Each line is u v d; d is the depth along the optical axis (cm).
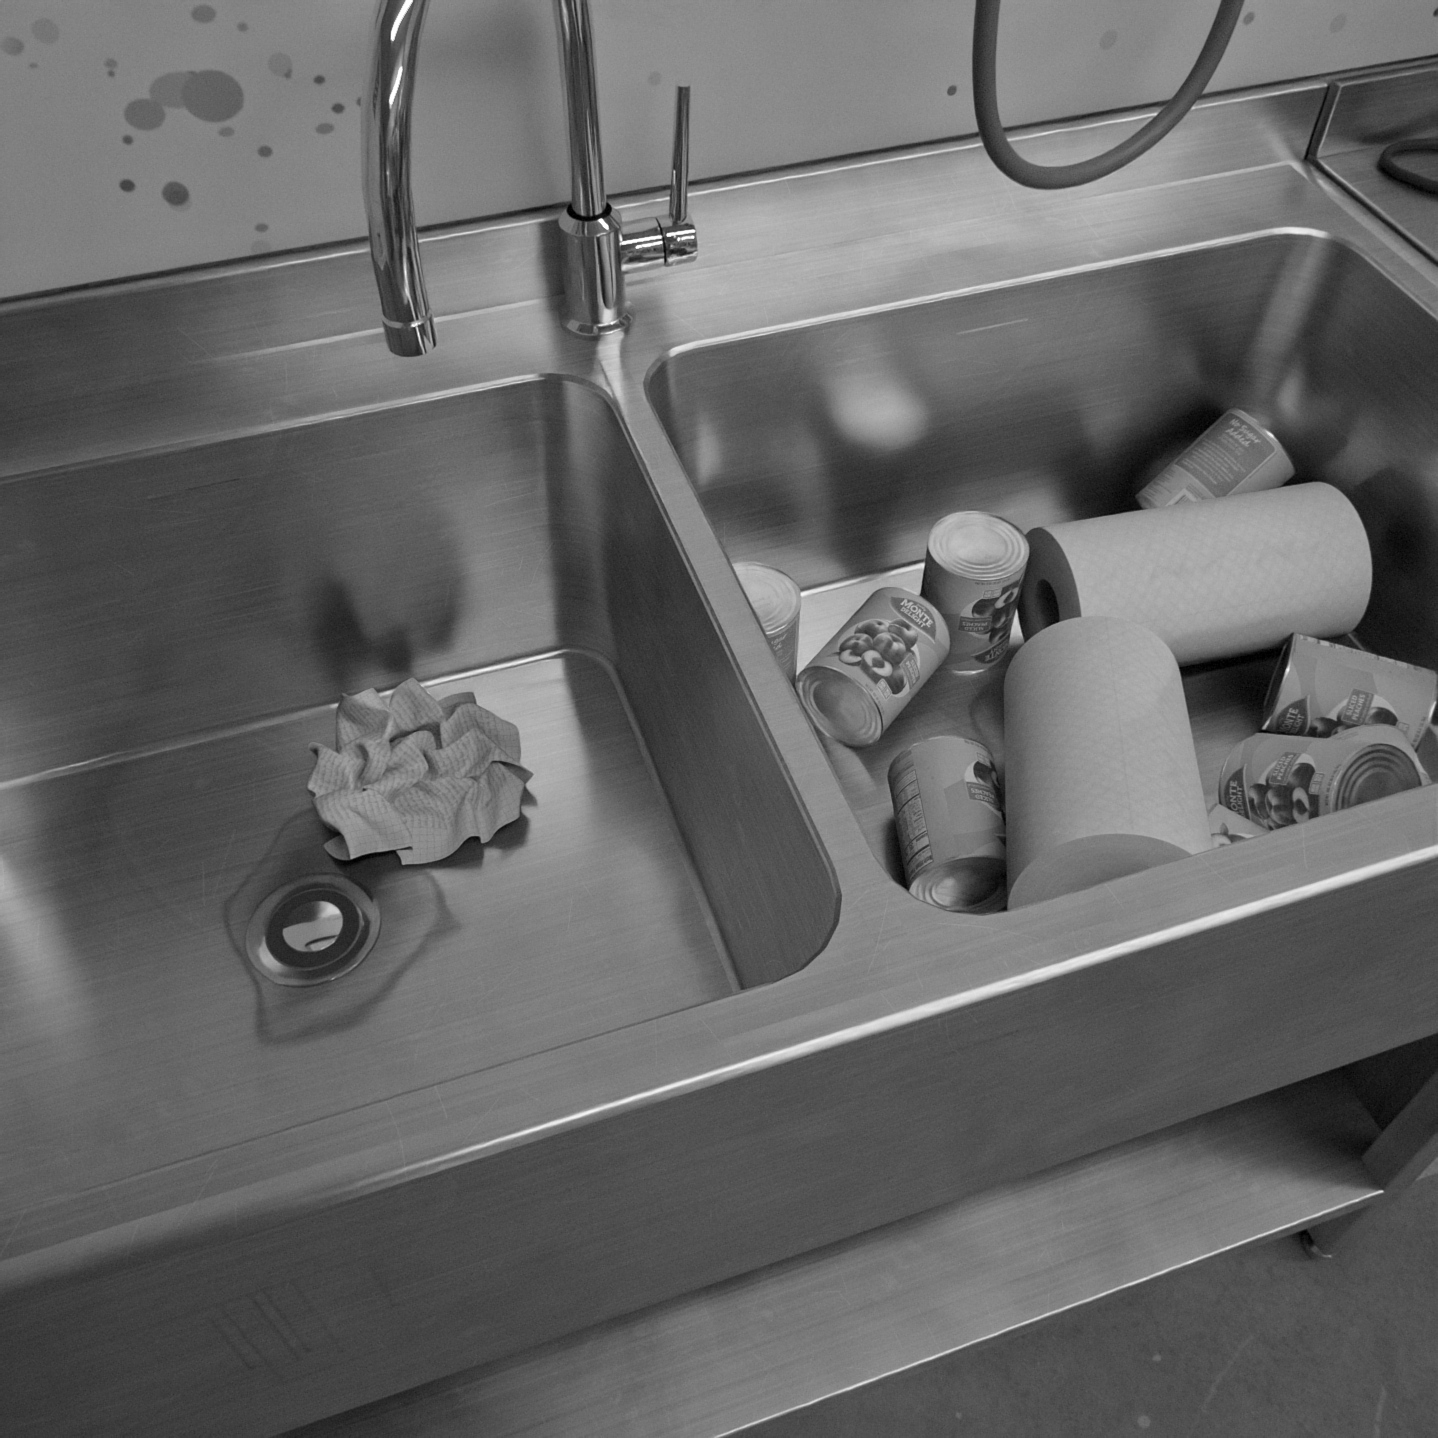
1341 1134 131.9
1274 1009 77.8
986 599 103.3
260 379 92.3
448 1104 59.0
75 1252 54.8
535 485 99.0
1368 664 100.0
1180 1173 129.4
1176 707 91.1
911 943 64.2
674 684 90.8
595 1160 61.6
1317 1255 143.1
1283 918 67.0
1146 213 106.2
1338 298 106.0
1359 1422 133.9
